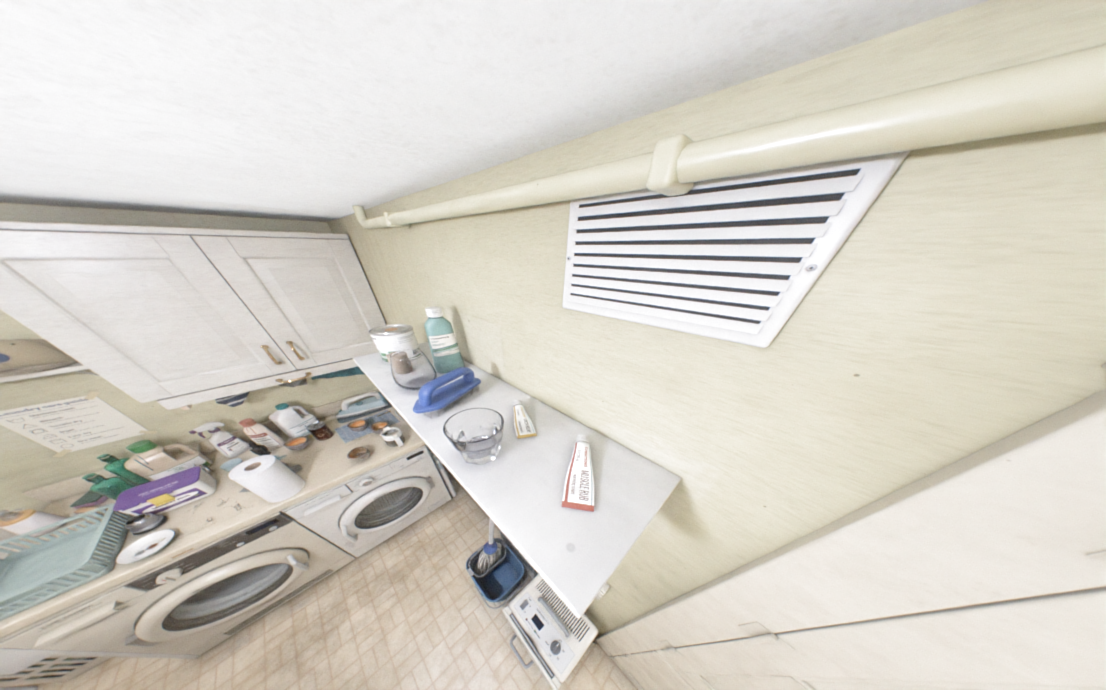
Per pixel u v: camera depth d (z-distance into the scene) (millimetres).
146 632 884
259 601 1132
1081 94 90
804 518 269
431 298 696
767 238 185
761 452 268
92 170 380
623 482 352
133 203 677
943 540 187
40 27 130
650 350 303
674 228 222
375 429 1383
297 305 967
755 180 176
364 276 1060
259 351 959
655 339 292
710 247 210
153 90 182
